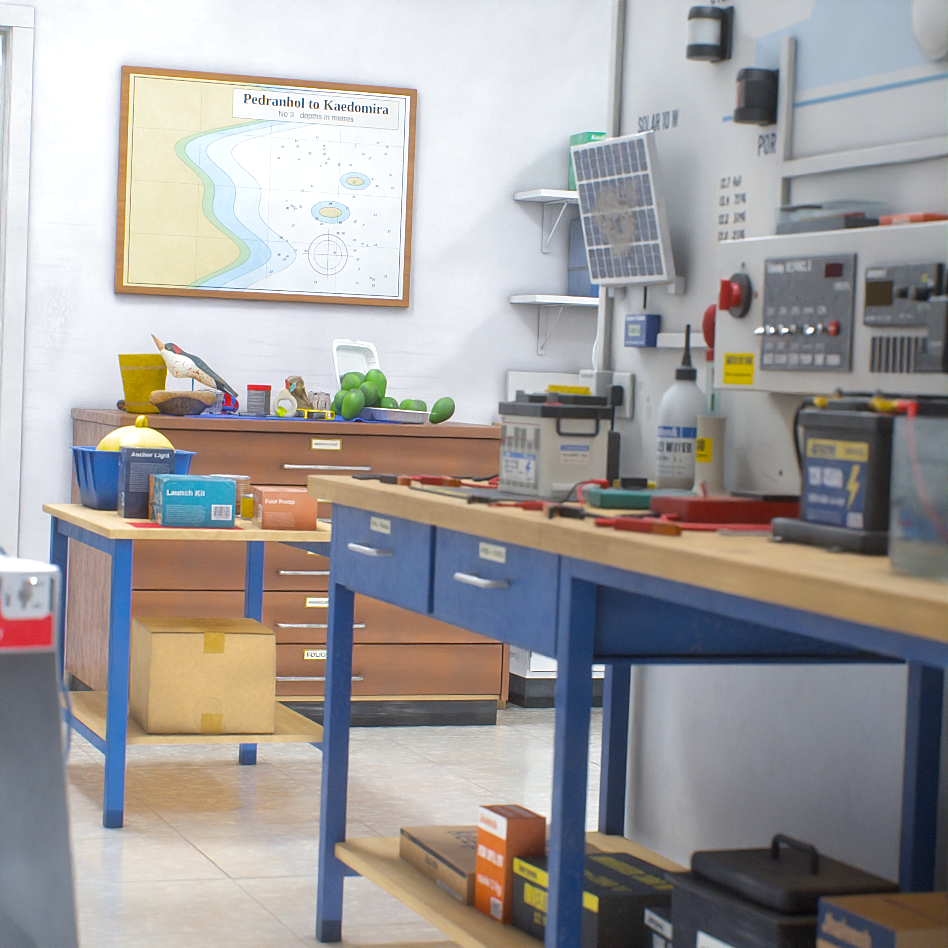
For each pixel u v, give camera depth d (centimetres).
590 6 812.0
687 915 325.1
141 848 528.6
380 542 419.8
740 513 335.4
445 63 796.0
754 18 405.1
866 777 383.8
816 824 399.1
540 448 394.7
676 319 431.8
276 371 782.5
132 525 557.2
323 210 782.6
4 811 276.5
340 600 446.8
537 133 808.1
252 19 773.7
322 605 710.4
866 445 298.3
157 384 717.5
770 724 415.6
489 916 392.5
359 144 785.4
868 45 368.1
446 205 798.8
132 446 589.0
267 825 560.7
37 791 269.7
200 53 768.6
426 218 796.7
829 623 266.1
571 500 389.8
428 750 680.5
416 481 432.2
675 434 407.2
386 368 794.9
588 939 361.9
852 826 387.7
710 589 294.8
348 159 784.4
